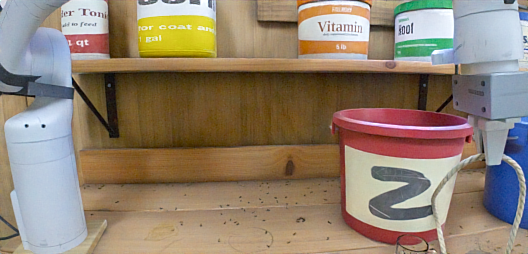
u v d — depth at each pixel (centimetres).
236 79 68.0
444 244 39.9
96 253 39.7
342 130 47.9
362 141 43.1
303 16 54.2
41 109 35.4
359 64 50.4
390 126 38.9
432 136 37.2
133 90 65.6
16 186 34.0
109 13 61.9
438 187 35.7
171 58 46.6
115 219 50.3
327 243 44.3
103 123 61.0
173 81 66.4
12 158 33.2
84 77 63.7
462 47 28.6
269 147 69.9
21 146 32.8
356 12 50.7
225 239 45.3
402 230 42.3
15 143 32.7
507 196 47.2
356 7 50.5
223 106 68.7
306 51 54.6
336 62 49.9
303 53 55.5
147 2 46.2
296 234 47.0
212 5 51.3
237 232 47.5
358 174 44.9
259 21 65.0
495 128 28.2
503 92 25.1
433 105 75.2
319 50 52.5
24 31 27.6
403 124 58.4
